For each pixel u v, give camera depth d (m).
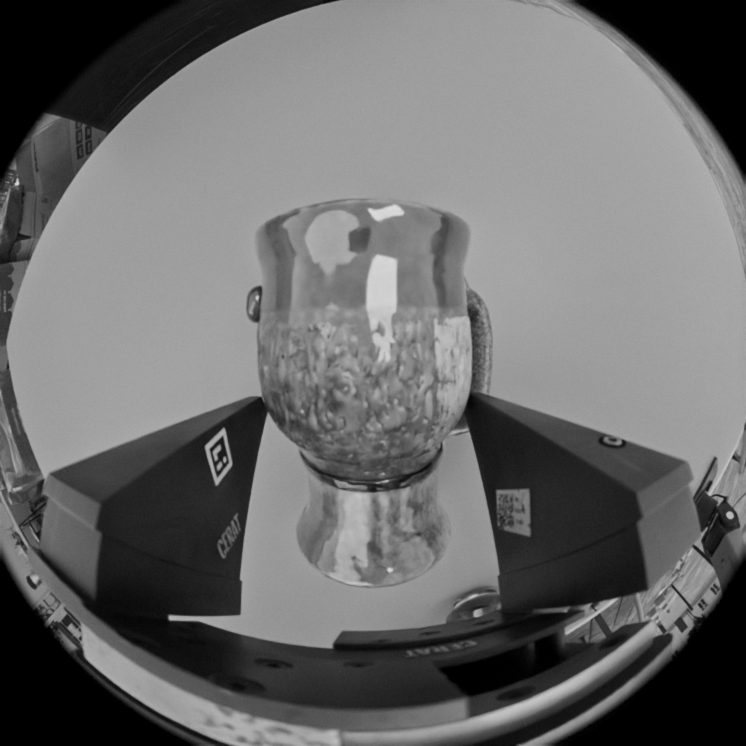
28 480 0.254
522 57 0.126
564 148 0.149
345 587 0.212
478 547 0.202
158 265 0.171
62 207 0.154
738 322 0.155
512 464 0.076
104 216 0.162
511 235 0.165
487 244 0.167
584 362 0.177
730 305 0.153
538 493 0.060
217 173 0.160
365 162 0.159
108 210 0.161
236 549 0.072
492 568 0.207
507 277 0.170
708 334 0.165
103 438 0.197
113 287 0.173
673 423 0.184
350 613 0.220
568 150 0.149
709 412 0.181
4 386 0.216
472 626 0.051
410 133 0.154
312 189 0.163
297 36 0.129
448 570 0.207
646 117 0.117
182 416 0.189
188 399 0.186
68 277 0.171
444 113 0.150
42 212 0.333
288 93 0.147
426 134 0.154
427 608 0.217
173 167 0.157
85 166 0.146
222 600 0.054
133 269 0.171
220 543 0.064
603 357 0.176
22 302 0.174
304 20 0.120
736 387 0.173
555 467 0.054
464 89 0.144
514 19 0.102
